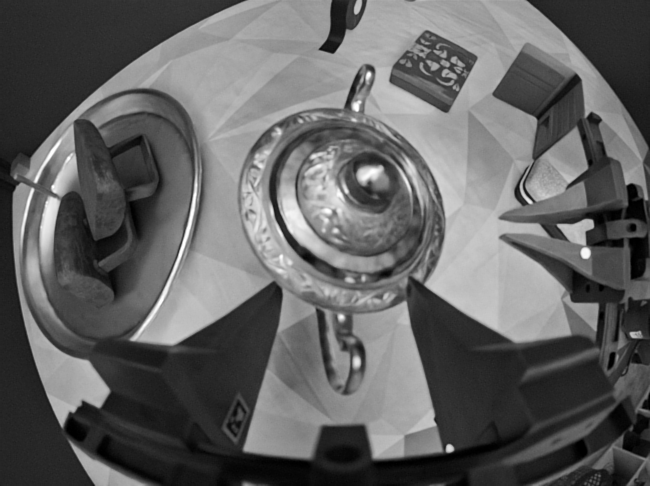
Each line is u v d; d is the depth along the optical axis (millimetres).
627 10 154
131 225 270
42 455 166
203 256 283
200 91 329
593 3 224
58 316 271
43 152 336
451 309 89
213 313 271
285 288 114
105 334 267
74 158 322
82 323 270
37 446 168
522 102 293
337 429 51
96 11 221
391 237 124
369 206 116
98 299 246
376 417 246
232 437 74
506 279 267
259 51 340
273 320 112
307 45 339
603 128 307
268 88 323
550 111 263
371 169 105
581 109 191
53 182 312
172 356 52
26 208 271
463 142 300
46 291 279
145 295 275
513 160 294
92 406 57
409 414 244
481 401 58
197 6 336
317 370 258
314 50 336
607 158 97
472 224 280
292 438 243
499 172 291
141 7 272
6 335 219
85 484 201
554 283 263
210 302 274
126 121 326
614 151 297
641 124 294
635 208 92
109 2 223
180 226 289
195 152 264
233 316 91
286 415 249
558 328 251
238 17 364
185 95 329
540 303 259
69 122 344
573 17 303
